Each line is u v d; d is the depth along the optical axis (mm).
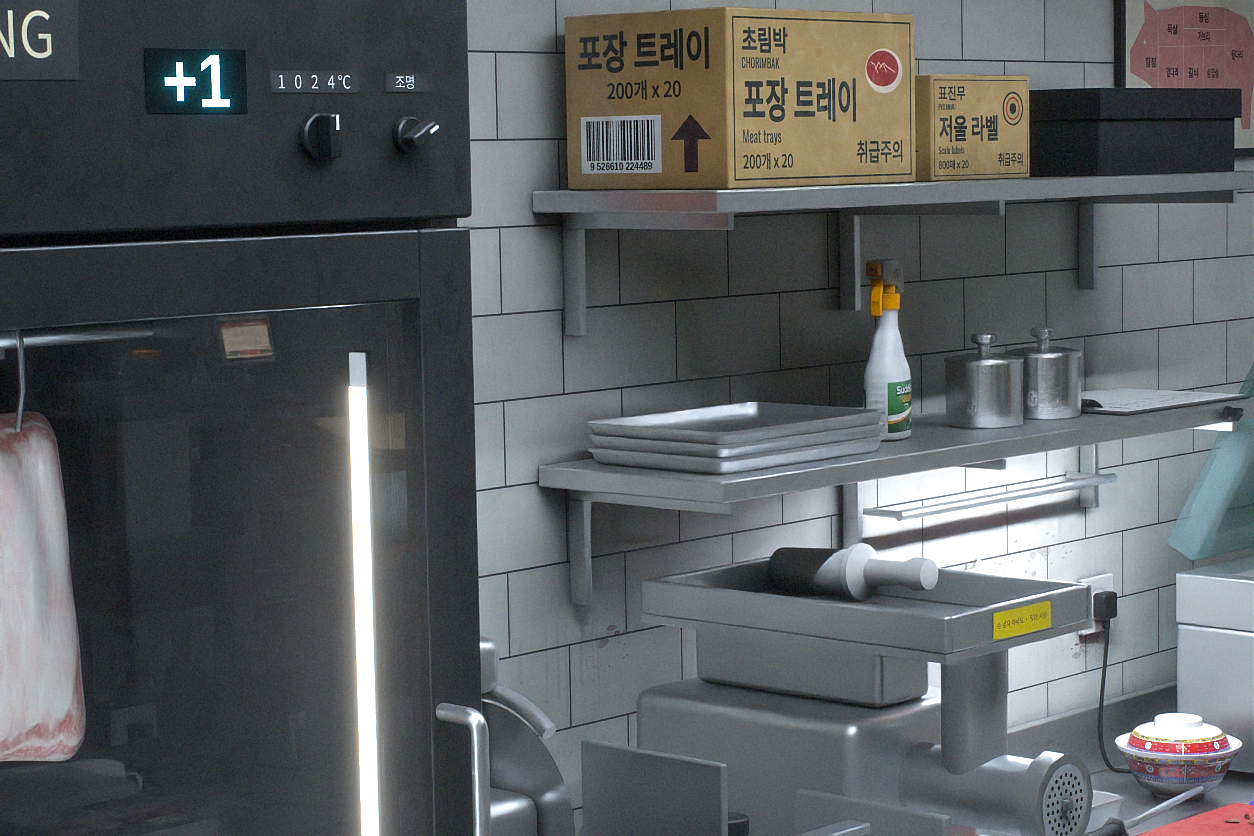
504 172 3172
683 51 3067
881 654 2995
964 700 3055
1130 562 4185
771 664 3222
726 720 3184
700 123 3059
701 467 3114
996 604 3010
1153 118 3665
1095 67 4047
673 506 3158
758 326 3517
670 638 3424
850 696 3145
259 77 2000
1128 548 4179
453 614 2170
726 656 3269
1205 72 4245
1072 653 4082
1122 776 4083
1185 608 4066
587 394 3292
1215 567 4115
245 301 2001
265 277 2013
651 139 3108
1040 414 3648
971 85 3407
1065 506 4048
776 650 3215
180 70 1946
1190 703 4073
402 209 2109
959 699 3057
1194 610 4055
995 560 3925
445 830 2176
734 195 3028
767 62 3082
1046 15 3949
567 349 3263
